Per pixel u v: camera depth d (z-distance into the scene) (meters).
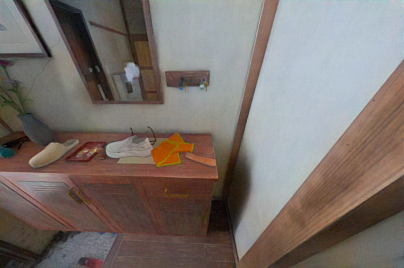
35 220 0.933
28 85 0.729
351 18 0.254
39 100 0.780
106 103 0.754
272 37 0.527
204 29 0.554
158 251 0.988
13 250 0.936
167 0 0.508
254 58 0.598
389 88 0.195
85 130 0.897
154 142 0.762
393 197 0.214
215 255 0.965
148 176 0.556
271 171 0.520
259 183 0.618
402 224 0.293
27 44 0.606
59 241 1.189
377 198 0.218
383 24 0.210
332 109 0.288
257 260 0.602
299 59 0.384
